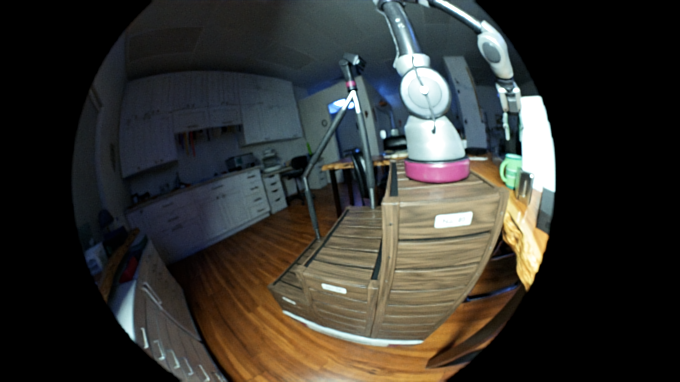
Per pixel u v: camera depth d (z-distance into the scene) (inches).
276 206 104.88
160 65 36.56
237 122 89.24
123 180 32.94
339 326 16.23
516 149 11.03
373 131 117.36
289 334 21.28
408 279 8.86
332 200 107.29
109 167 18.44
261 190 94.00
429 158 9.54
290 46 77.53
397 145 72.71
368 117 116.07
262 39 62.43
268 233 75.72
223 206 73.84
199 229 61.59
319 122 147.76
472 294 12.75
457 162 7.79
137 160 39.29
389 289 9.90
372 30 61.94
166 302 13.04
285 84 122.29
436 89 7.49
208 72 67.02
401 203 8.22
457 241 6.35
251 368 9.93
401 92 9.85
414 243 8.18
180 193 55.09
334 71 129.76
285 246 61.37
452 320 10.66
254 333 20.87
